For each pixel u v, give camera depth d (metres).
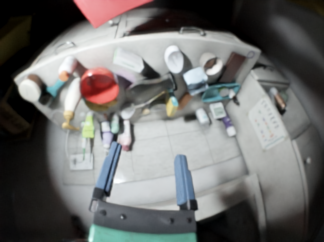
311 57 0.243
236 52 0.361
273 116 0.371
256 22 0.566
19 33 0.336
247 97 0.516
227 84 0.492
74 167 0.529
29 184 0.438
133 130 0.664
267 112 0.403
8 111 0.378
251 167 0.519
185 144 0.634
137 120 0.659
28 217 0.314
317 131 0.291
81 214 0.426
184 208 0.095
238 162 0.590
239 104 0.586
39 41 0.647
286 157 0.303
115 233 0.056
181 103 0.572
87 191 0.492
